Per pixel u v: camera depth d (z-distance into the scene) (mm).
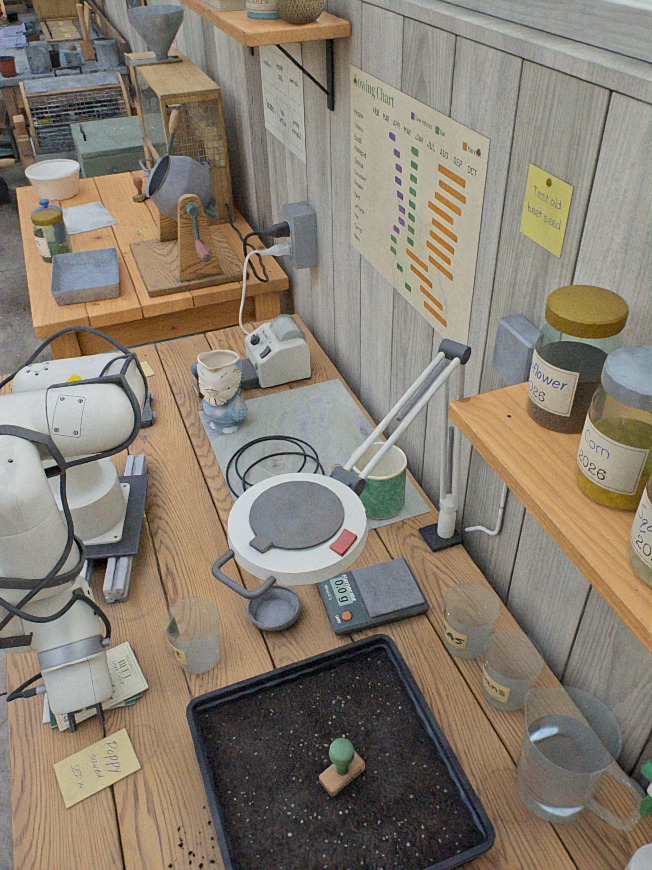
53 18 4382
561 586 922
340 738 780
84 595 877
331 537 723
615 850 783
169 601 1059
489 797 830
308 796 795
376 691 895
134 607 1053
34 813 828
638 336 681
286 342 1445
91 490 1079
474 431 672
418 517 1181
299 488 774
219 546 1141
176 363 1555
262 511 748
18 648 861
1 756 1688
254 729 860
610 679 868
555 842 791
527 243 811
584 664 916
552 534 586
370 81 1084
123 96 2865
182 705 929
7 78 3290
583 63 660
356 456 825
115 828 813
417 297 1113
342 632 996
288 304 1850
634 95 613
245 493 784
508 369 854
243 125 1839
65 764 869
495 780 845
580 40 707
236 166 2016
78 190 2158
